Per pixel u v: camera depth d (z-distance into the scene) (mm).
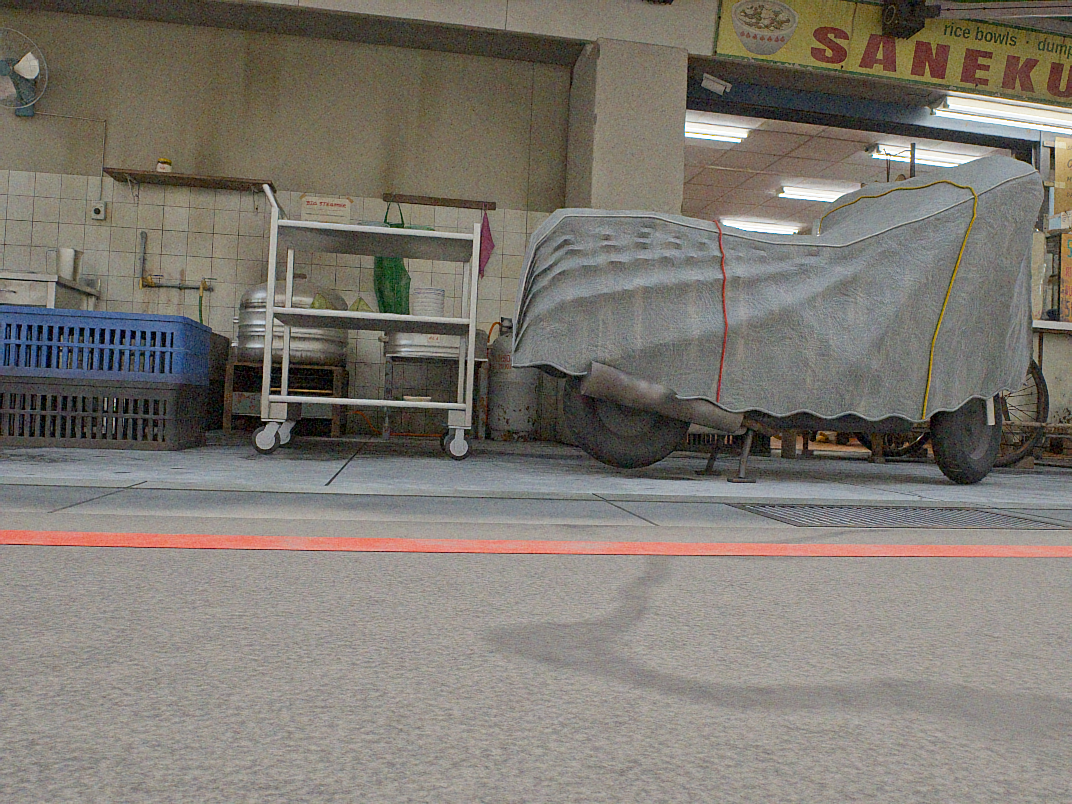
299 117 4859
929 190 2517
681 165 4497
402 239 2880
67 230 4628
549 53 4972
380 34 4802
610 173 4426
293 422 3122
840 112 5394
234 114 4794
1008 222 2419
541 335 2336
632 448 2442
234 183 4639
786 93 5327
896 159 7617
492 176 5059
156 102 4717
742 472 2402
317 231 2800
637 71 4457
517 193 5086
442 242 2904
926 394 2426
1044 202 5654
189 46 4751
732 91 5261
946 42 5101
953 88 5185
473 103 5042
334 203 4889
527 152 5099
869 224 2487
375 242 2953
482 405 4337
